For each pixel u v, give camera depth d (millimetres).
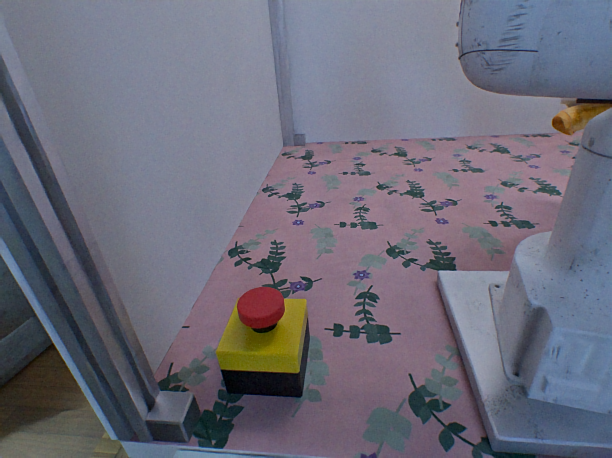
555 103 867
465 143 880
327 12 825
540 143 840
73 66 240
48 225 185
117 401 266
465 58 251
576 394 250
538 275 281
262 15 751
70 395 1268
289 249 512
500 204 586
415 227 541
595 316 239
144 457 292
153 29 338
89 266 217
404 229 538
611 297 249
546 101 867
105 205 271
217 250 494
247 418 292
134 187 307
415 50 844
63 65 232
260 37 733
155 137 340
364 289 423
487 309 356
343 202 636
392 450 262
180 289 387
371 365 328
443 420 279
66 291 204
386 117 928
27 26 207
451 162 772
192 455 272
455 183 673
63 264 195
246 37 636
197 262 430
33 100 177
